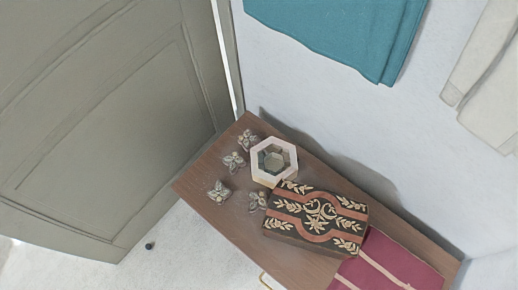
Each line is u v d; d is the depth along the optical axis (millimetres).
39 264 1330
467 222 782
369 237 893
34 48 501
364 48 568
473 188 669
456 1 395
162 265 1355
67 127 701
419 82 582
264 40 868
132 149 986
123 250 1318
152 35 766
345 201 801
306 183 1022
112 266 1346
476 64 390
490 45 348
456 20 420
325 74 794
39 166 674
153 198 1293
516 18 292
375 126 804
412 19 445
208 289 1298
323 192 816
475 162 608
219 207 991
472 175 643
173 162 1264
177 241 1414
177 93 1018
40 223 766
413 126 692
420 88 592
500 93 388
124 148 947
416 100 625
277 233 767
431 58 517
